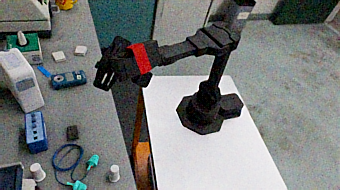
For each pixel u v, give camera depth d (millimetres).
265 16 3617
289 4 3359
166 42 2501
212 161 889
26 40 949
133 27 2247
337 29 3890
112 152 771
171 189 790
